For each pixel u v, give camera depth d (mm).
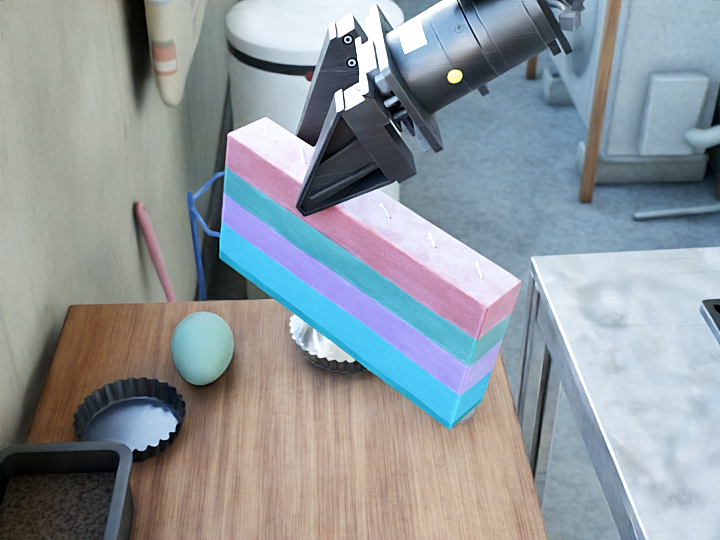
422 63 649
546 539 801
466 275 653
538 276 1036
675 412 865
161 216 1773
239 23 1895
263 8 1947
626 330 959
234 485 848
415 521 816
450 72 650
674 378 902
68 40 1145
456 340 665
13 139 930
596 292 1010
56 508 774
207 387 950
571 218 2632
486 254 2493
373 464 868
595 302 996
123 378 961
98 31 1303
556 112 3148
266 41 1828
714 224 2607
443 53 645
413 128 694
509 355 2171
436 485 848
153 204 1692
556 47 664
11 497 783
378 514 822
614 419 858
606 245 2526
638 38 2474
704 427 850
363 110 625
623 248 2515
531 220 2624
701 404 874
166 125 1858
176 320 1035
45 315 1021
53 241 1059
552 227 2595
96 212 1264
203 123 2449
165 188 1826
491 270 661
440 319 666
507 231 2580
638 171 2761
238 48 1873
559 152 2931
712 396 882
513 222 2616
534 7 631
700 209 2612
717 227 2595
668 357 926
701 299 1000
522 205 2686
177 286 1943
